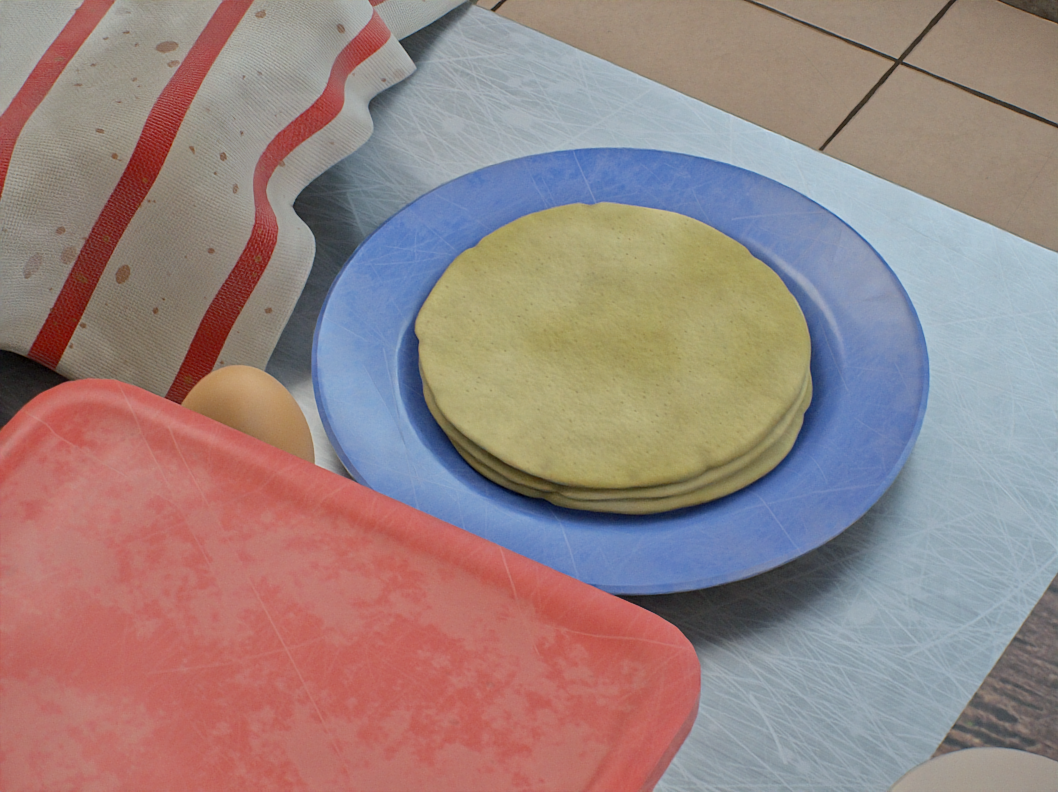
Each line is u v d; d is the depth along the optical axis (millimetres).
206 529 716
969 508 819
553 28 2384
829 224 880
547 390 822
